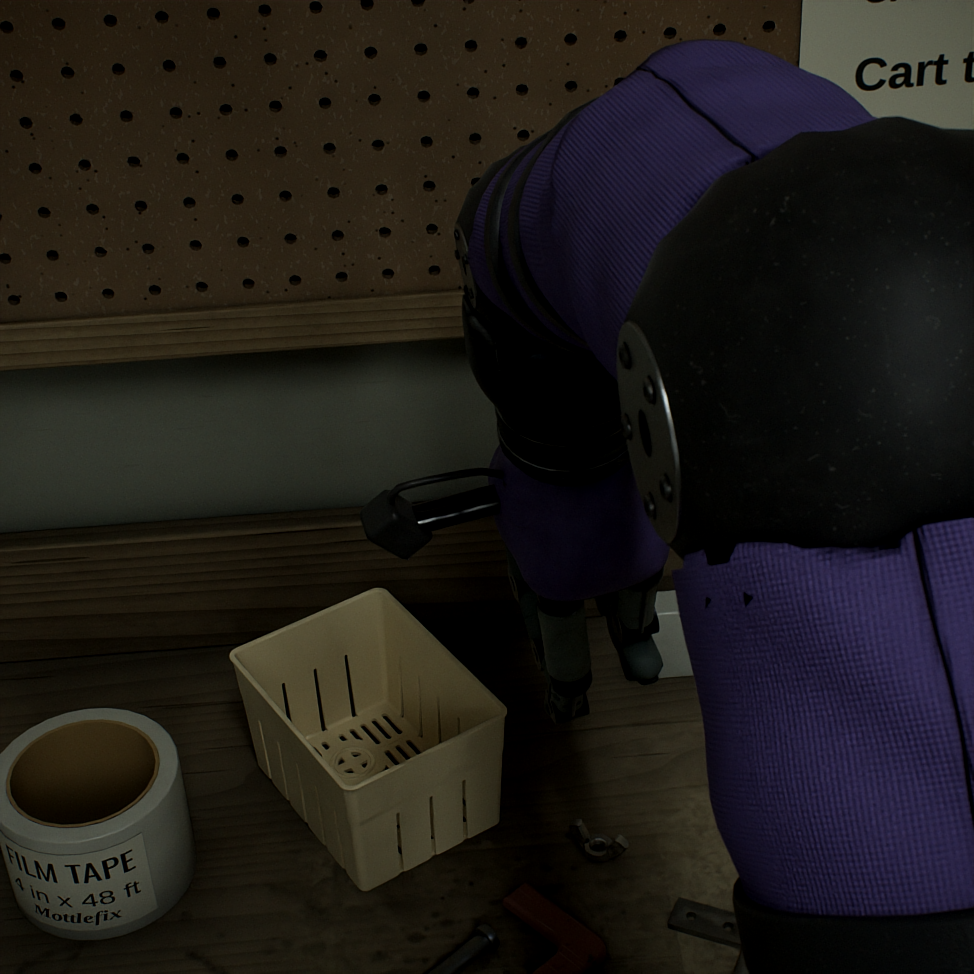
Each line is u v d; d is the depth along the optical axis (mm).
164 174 938
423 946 935
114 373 1038
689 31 914
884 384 290
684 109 386
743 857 324
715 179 348
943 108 947
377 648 1062
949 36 924
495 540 1103
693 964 919
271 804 1023
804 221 301
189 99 915
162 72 906
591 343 404
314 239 967
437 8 897
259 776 1041
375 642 1059
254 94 916
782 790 307
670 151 373
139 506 1094
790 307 296
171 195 945
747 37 918
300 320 990
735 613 311
